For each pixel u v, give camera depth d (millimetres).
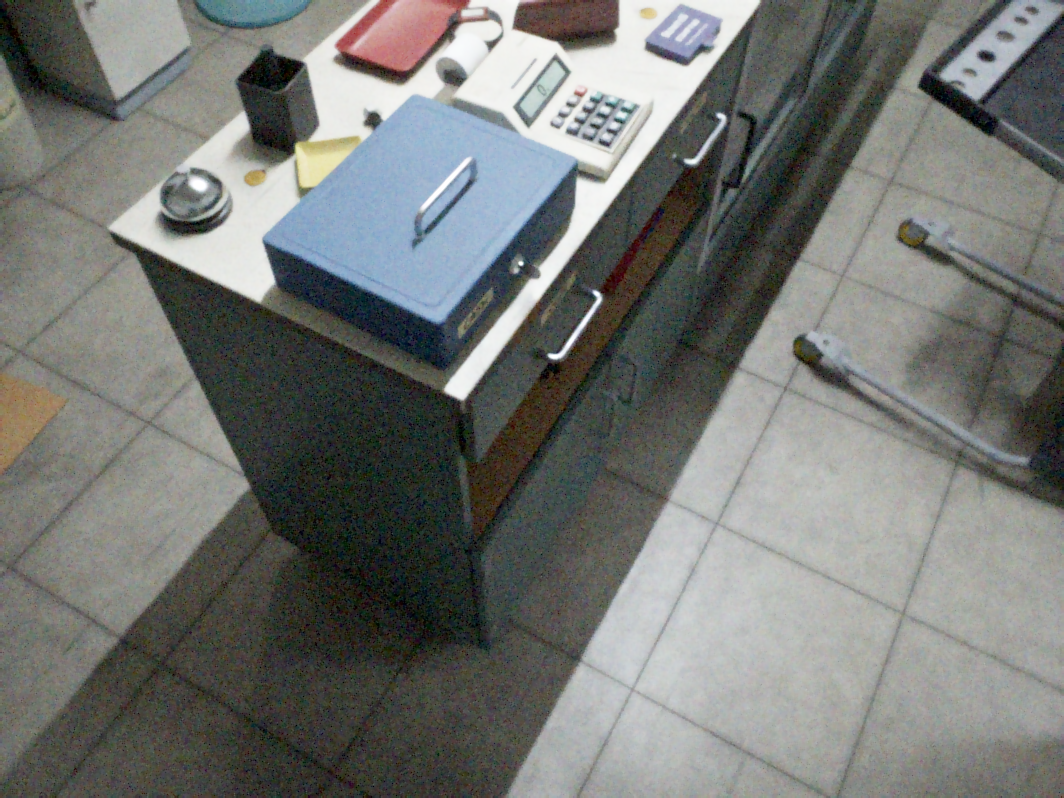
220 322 1207
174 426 2070
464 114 1145
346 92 1293
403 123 1135
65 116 2657
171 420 2079
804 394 2139
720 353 2204
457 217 1045
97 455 2026
